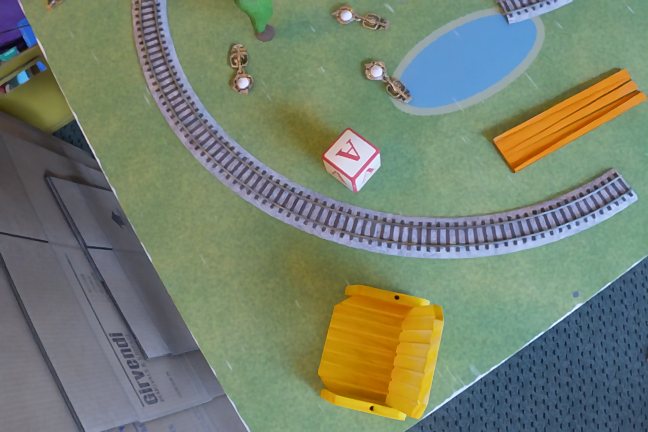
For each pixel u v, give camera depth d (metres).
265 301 0.516
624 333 1.215
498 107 0.569
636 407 1.172
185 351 1.037
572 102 0.565
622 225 0.537
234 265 0.524
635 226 0.537
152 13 0.593
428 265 0.526
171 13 0.598
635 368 1.195
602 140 0.561
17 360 0.653
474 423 1.164
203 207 0.539
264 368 0.499
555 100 0.572
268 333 0.508
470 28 0.594
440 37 0.591
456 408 1.172
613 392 1.181
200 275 0.521
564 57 0.586
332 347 0.497
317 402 0.492
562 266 0.526
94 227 1.008
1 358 0.629
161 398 0.882
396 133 0.561
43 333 0.717
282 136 0.559
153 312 1.015
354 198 0.543
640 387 1.184
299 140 0.558
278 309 0.514
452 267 0.525
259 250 0.528
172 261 0.525
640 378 1.189
